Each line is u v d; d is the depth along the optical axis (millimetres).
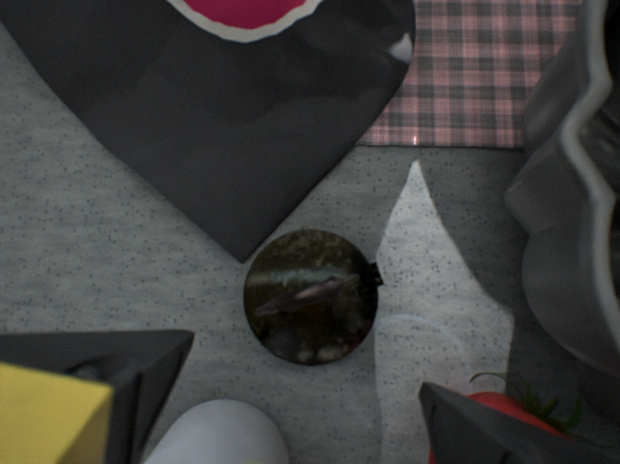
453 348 206
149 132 224
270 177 210
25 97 230
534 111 172
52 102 230
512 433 95
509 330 207
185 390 205
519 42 229
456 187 219
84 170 223
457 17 231
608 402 154
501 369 204
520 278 211
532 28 230
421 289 211
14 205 221
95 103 227
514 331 207
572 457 87
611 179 209
